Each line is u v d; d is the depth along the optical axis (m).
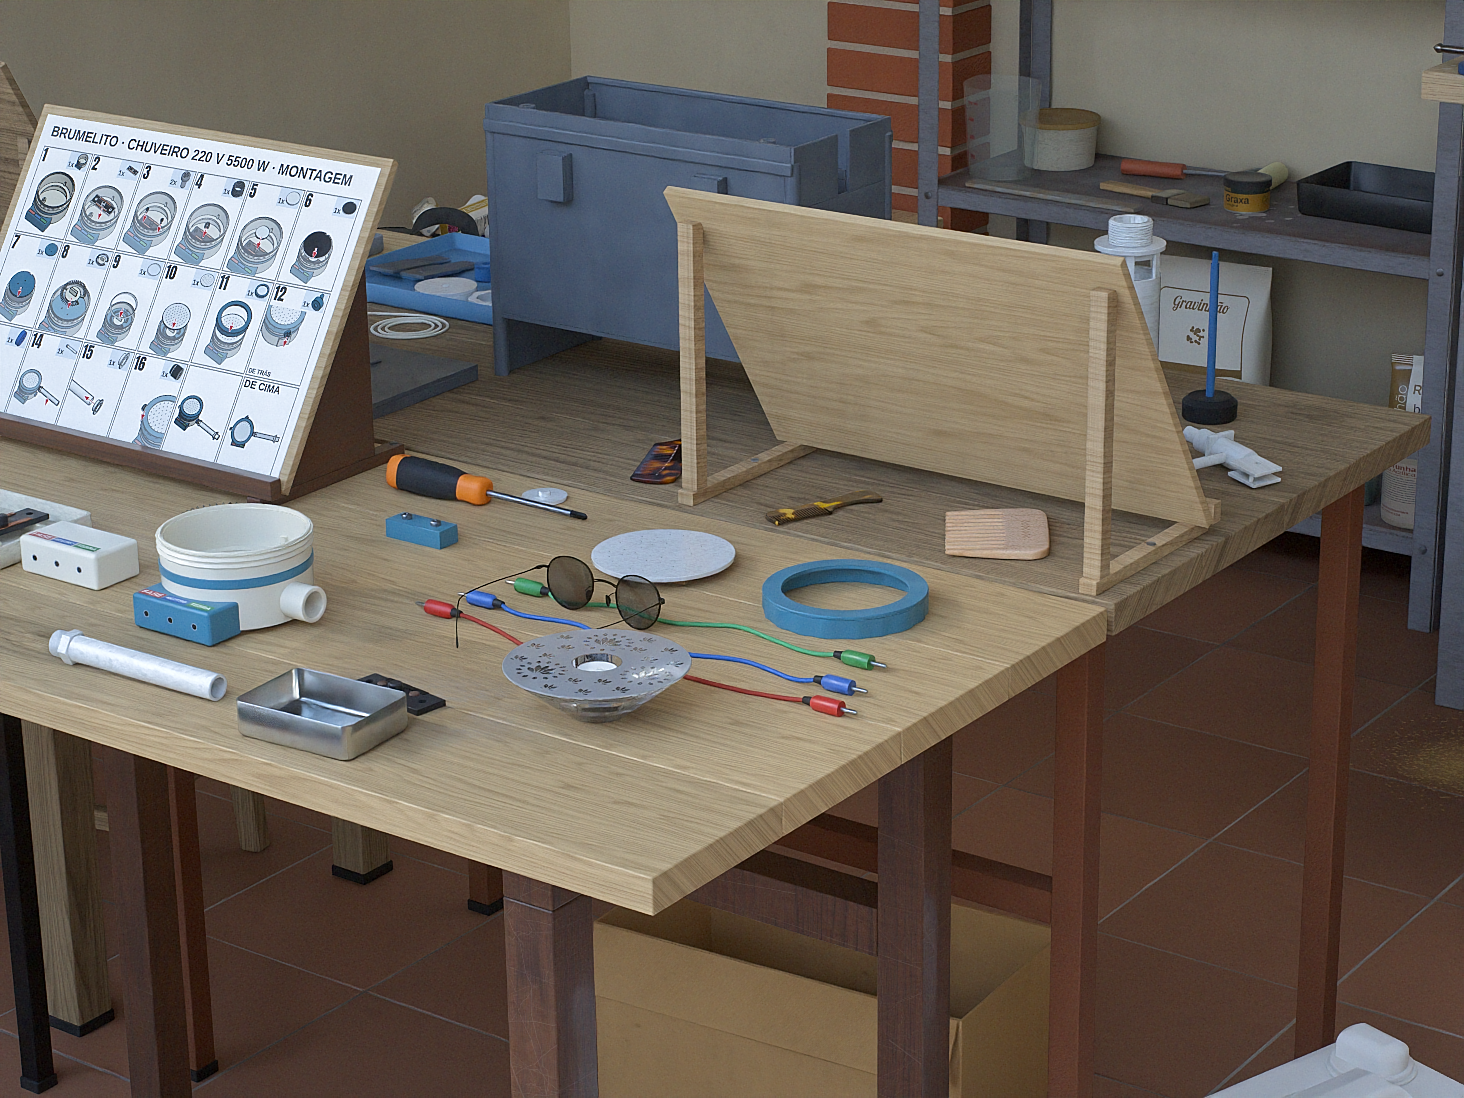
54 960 3.608
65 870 3.552
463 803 2.248
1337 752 3.136
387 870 4.006
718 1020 3.201
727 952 3.492
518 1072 2.319
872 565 2.631
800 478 2.901
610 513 2.819
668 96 3.191
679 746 2.337
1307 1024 3.245
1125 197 4.923
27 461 2.977
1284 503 2.822
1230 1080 3.496
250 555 2.531
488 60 5.612
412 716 2.396
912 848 2.666
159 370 2.943
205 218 2.964
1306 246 4.663
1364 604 4.836
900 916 2.694
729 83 5.607
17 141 3.314
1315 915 3.203
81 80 4.857
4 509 2.839
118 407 2.957
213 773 2.360
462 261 3.598
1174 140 5.128
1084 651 2.570
